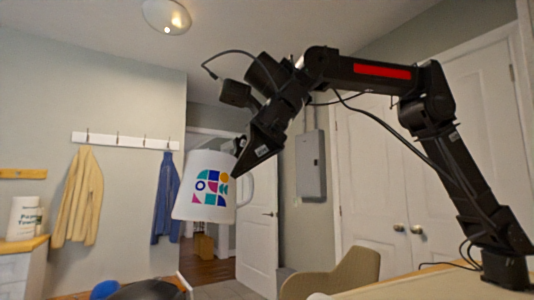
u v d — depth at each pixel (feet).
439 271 1.810
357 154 6.937
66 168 6.445
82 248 6.398
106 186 6.833
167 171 7.468
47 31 6.361
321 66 1.385
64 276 6.160
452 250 4.851
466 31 4.930
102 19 5.885
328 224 7.653
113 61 7.339
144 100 7.634
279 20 5.905
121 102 7.300
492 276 1.567
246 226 10.811
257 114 1.322
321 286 5.917
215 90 9.965
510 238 1.469
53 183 6.278
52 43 6.664
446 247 4.937
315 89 1.566
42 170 6.167
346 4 5.415
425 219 5.293
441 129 1.545
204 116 11.403
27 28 6.269
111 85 7.226
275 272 8.847
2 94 6.043
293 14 5.707
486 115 4.570
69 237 5.992
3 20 6.008
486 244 1.701
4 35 6.216
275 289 8.769
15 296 4.649
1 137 5.931
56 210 6.239
